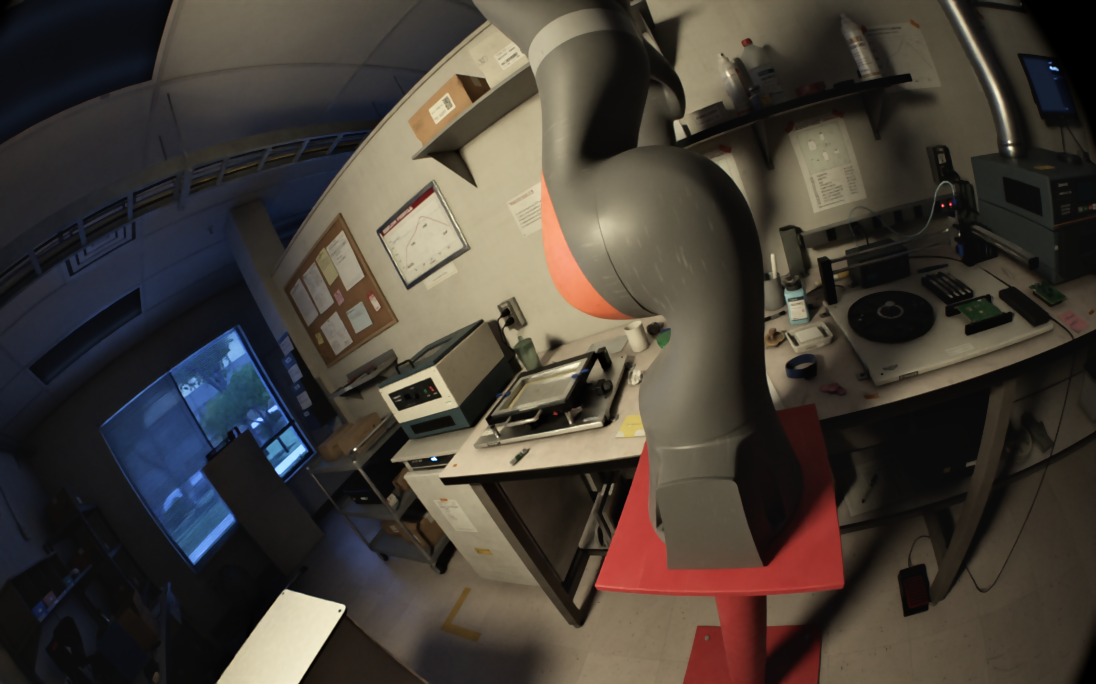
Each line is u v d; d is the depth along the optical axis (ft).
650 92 1.795
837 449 3.844
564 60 0.930
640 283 1.040
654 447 1.406
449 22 5.049
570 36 0.882
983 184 1.012
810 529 1.117
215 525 9.255
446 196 4.648
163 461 8.172
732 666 2.137
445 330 5.918
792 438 1.542
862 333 1.749
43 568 2.115
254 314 11.735
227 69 2.944
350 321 6.846
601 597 4.750
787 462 1.234
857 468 3.190
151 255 5.276
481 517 4.841
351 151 5.886
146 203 2.848
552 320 4.976
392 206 5.091
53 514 3.717
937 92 1.175
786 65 2.122
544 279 4.709
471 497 4.681
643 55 0.920
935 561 2.012
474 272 5.112
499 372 5.160
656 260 0.960
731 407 1.114
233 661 2.344
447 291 5.493
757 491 1.174
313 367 8.142
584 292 1.226
